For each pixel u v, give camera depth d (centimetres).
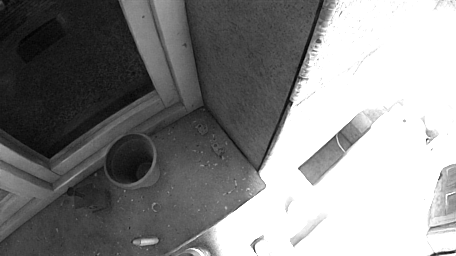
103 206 34.1
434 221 130.9
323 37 11.7
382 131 101.1
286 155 44.8
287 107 20.1
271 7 13.6
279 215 77.0
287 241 71.5
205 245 53.8
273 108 22.6
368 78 44.6
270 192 82.0
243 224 58.0
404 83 106.9
